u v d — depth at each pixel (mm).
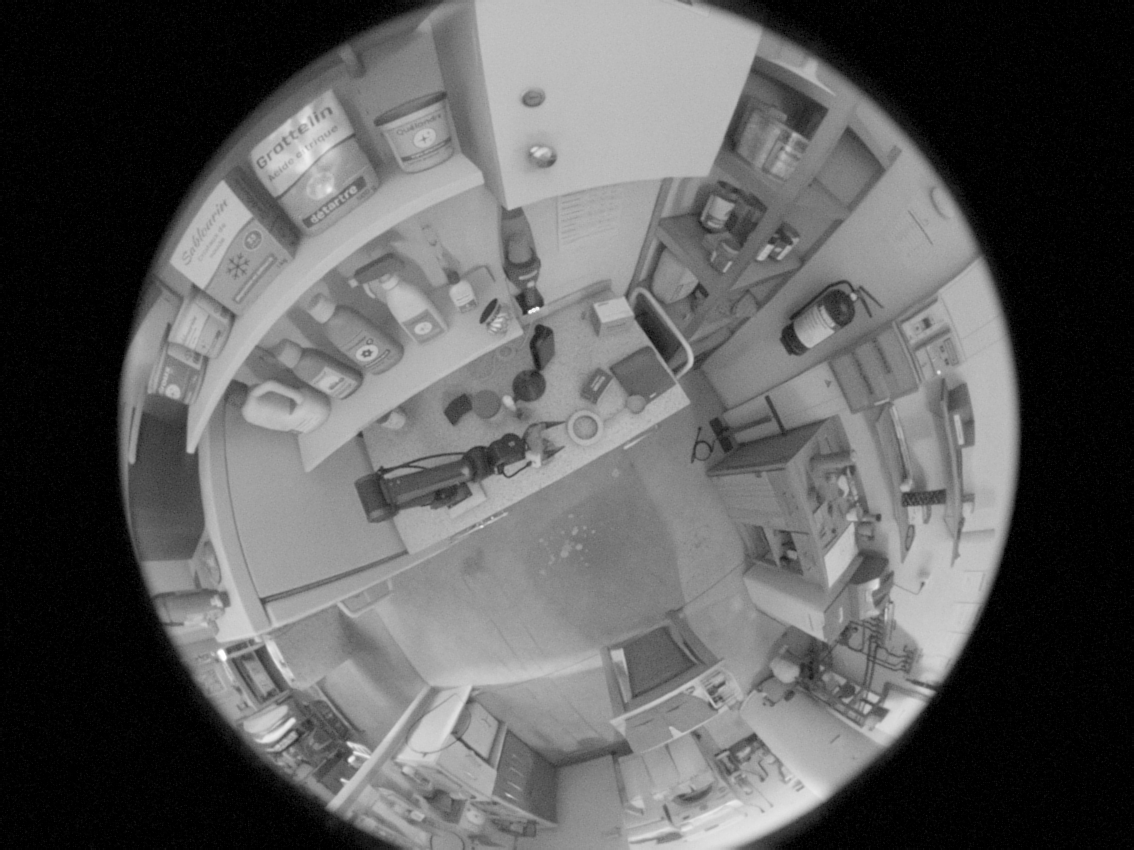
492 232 541
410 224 401
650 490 1738
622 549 1667
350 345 419
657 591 1611
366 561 618
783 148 232
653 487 1742
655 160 287
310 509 500
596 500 1724
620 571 1639
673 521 1701
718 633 1532
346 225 199
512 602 1589
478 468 646
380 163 237
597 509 1714
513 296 803
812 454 933
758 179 324
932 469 403
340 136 98
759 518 1296
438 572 1612
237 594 166
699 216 734
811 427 1061
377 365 520
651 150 264
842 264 563
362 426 543
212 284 94
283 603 270
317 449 525
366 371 564
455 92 148
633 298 1083
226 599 146
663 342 1206
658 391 931
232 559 194
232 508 247
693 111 185
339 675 1318
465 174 208
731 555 1652
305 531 447
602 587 1618
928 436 416
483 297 599
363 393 553
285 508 411
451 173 210
